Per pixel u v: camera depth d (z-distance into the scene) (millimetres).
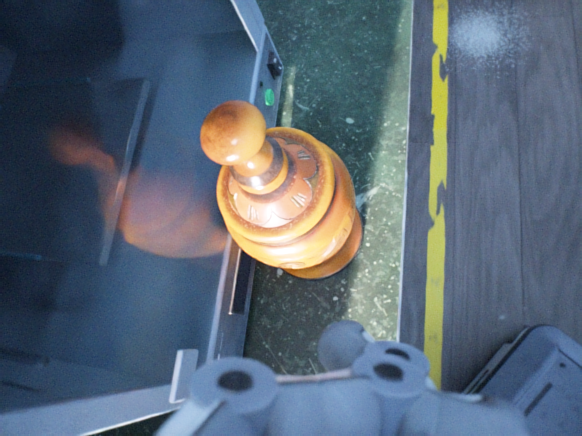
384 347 119
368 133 534
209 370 82
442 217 1237
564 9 1321
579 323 1062
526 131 1243
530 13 1349
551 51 1292
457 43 1390
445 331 1146
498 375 905
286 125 571
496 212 1200
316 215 334
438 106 1343
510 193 1204
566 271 1105
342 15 600
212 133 261
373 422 80
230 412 70
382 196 505
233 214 353
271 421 75
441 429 78
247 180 305
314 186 338
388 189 505
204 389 76
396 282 471
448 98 1342
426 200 1266
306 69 589
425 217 1252
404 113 528
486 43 1361
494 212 1201
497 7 1388
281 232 337
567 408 804
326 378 83
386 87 546
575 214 1139
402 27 566
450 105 1333
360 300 476
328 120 555
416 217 1260
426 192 1273
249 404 73
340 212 359
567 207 1150
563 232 1135
